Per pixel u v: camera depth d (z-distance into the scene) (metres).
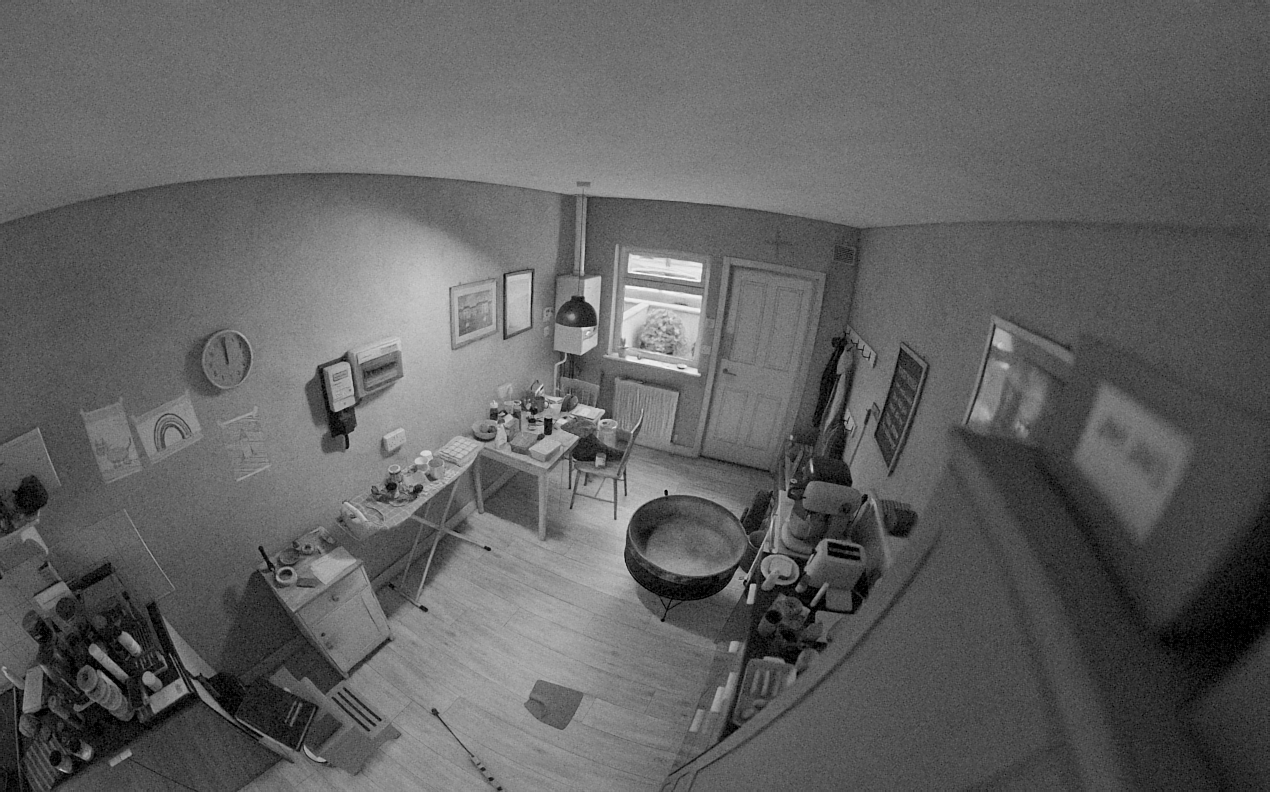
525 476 3.631
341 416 1.817
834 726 0.309
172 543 0.955
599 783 1.043
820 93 0.442
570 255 3.845
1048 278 0.429
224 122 0.508
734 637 1.403
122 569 0.674
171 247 0.917
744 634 1.247
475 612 2.133
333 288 1.690
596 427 3.119
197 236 1.013
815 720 0.376
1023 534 0.142
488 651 1.853
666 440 3.964
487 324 2.866
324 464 1.779
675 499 2.691
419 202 2.058
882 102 0.380
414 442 2.394
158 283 0.896
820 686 0.446
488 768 1.106
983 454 0.273
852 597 1.189
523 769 1.120
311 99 0.544
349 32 0.331
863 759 0.186
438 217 2.220
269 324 1.410
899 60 0.246
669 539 2.562
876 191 1.042
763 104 0.571
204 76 0.294
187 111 0.377
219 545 1.189
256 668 1.223
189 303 1.041
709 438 3.920
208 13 0.167
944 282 1.140
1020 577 0.126
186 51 0.210
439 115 0.809
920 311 1.401
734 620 1.595
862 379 2.259
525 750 1.235
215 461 1.205
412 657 1.725
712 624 2.024
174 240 0.922
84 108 0.158
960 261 0.985
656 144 1.093
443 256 2.335
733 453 3.831
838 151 0.733
